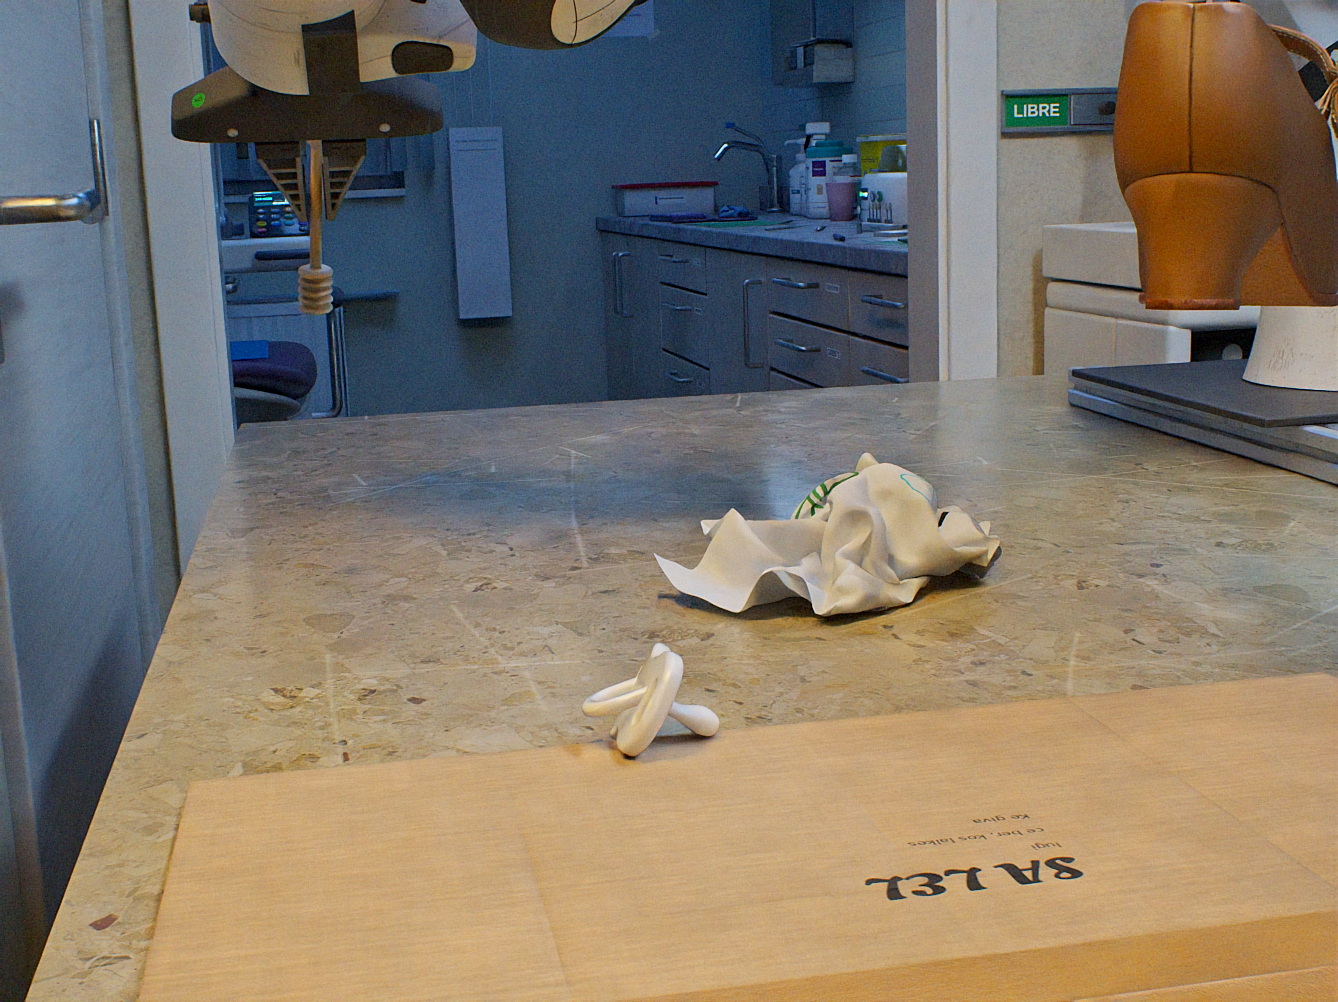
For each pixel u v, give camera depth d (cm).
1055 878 48.1
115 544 159.0
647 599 82.9
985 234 202.3
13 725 94.4
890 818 53.0
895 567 81.8
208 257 184.6
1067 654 71.2
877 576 80.7
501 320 503.2
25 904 96.3
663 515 102.8
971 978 42.4
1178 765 56.6
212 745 63.6
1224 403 114.2
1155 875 48.0
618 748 60.4
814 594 77.4
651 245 432.8
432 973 43.8
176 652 76.5
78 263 147.5
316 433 141.5
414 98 93.0
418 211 492.5
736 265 351.4
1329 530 92.2
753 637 75.5
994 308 204.3
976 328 204.2
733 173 509.6
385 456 128.5
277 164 96.6
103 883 51.2
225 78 90.8
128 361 170.2
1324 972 42.0
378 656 74.7
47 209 100.6
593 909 47.3
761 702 66.4
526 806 55.2
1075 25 201.4
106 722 142.4
